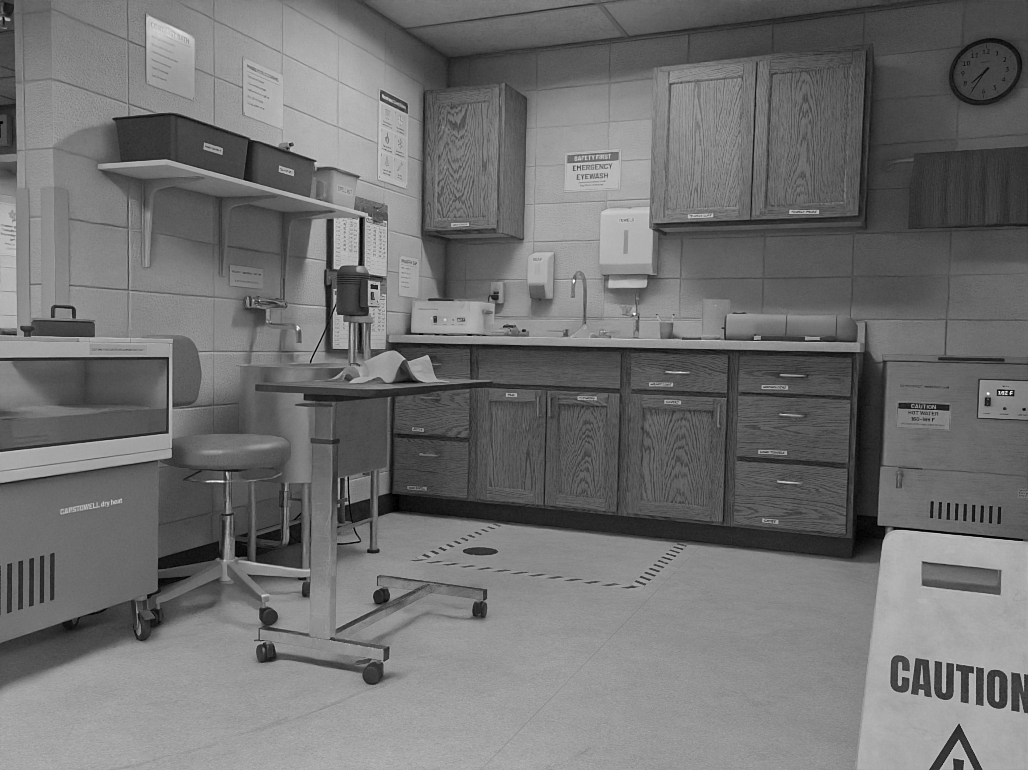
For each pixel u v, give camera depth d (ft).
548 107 16.009
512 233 15.772
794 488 12.681
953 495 12.233
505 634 9.045
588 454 13.866
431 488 14.914
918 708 4.255
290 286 12.612
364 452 11.707
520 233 16.107
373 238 14.367
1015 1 13.213
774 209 13.551
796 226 14.231
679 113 14.076
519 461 14.316
